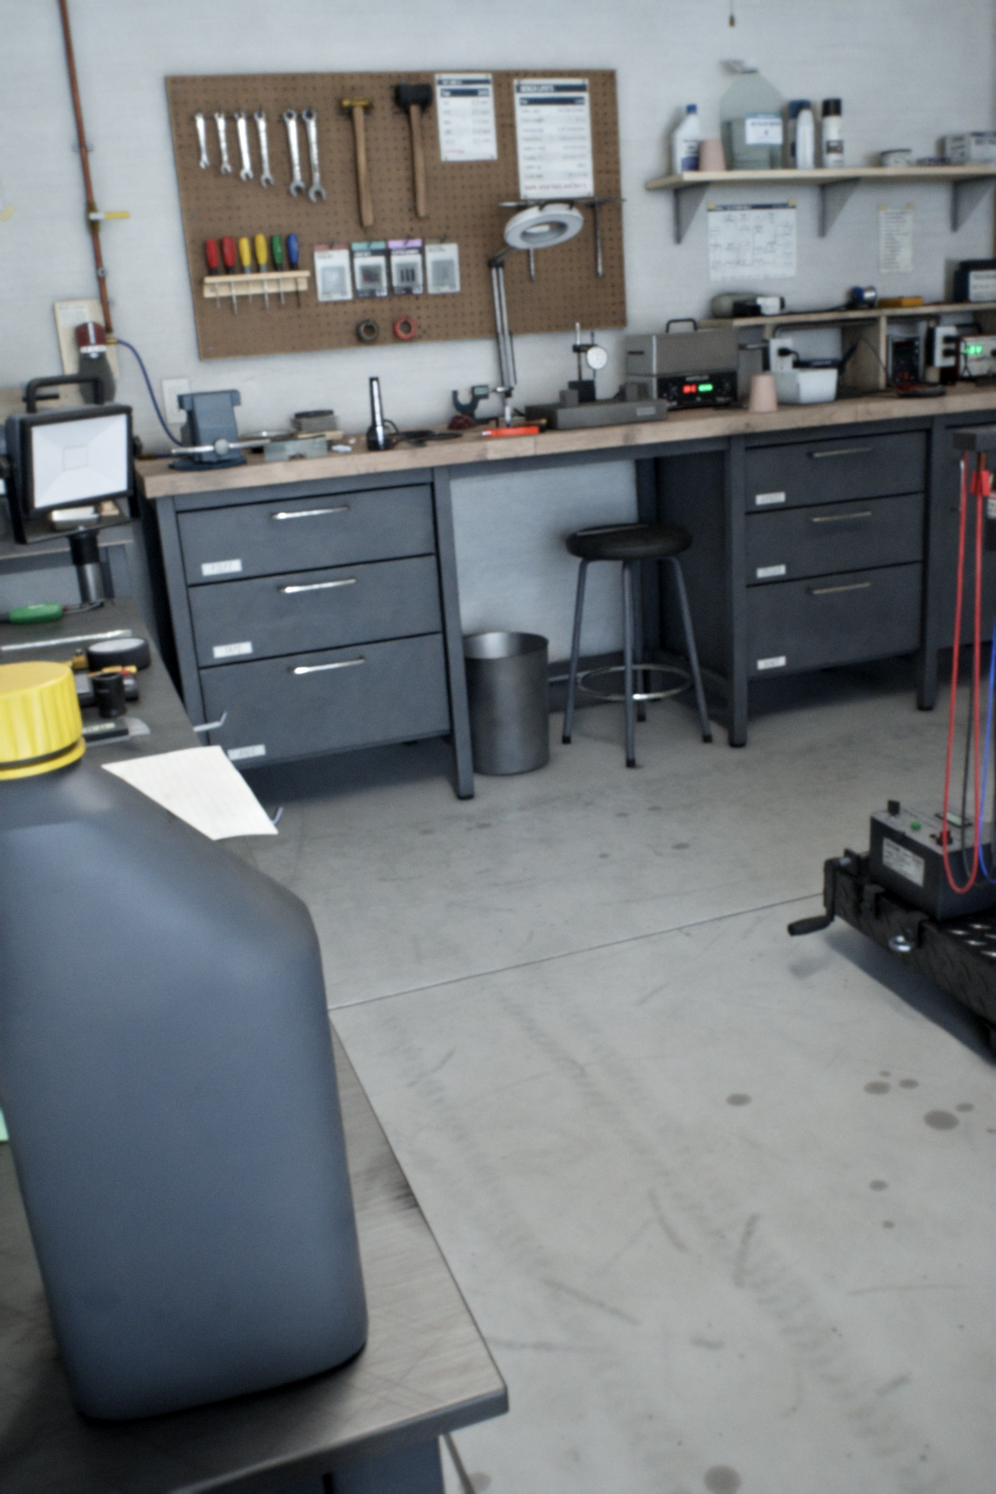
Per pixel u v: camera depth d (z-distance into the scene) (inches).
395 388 139.82
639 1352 59.69
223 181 127.26
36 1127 14.54
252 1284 15.79
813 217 150.76
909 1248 64.90
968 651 170.32
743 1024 86.57
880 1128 74.59
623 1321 61.65
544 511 149.61
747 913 102.21
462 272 137.82
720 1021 87.15
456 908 106.83
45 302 125.71
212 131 125.62
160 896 14.27
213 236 128.40
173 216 127.47
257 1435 15.75
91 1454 15.60
